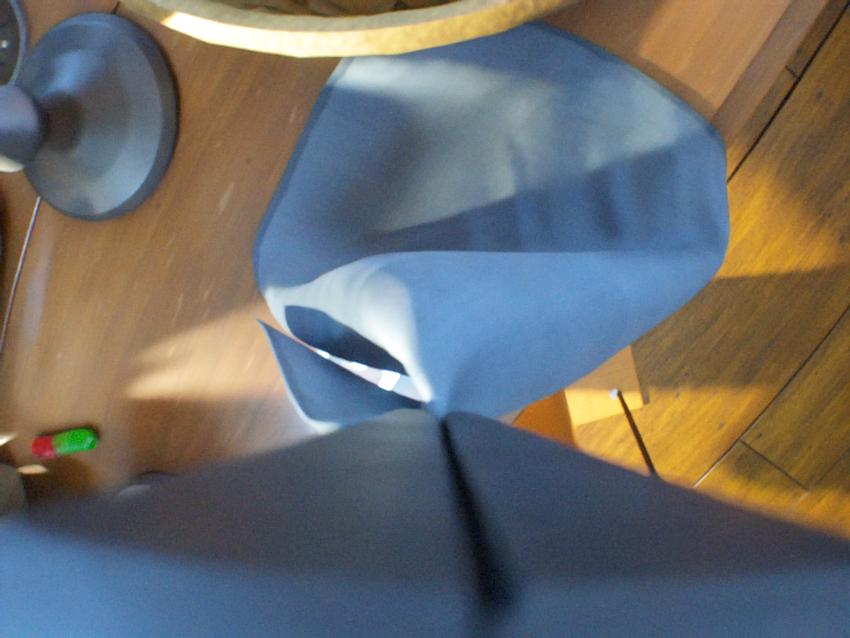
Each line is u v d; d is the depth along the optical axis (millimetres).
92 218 246
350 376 196
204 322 267
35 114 178
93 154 221
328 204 241
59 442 292
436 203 233
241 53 222
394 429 70
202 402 284
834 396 1047
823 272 960
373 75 202
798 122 871
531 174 226
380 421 81
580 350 150
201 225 250
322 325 189
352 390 172
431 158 228
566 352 145
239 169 240
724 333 1022
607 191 229
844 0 780
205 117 233
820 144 878
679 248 230
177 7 149
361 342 163
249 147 236
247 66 224
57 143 205
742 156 906
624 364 1048
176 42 221
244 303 262
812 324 998
